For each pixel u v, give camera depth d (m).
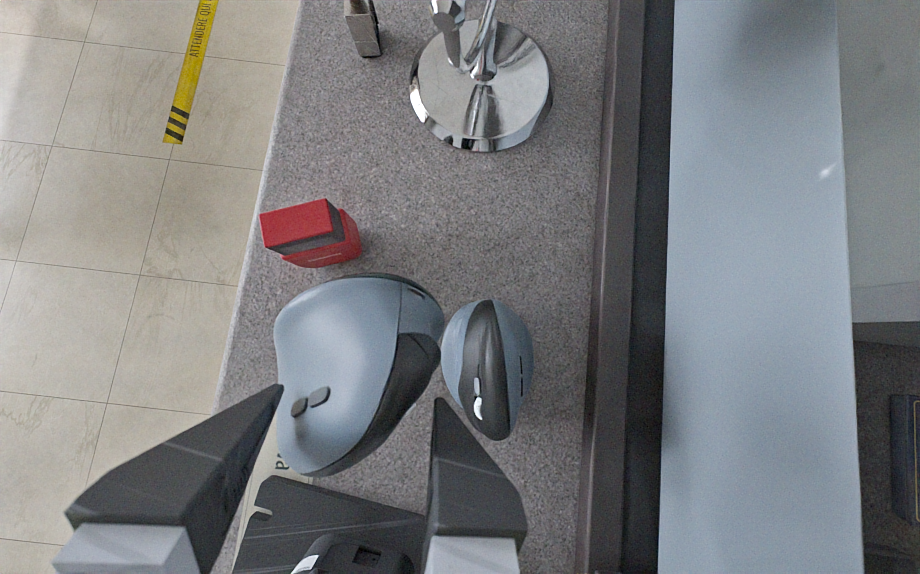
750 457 0.189
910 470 0.280
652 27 0.329
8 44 1.421
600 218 0.305
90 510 0.085
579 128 0.333
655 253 0.297
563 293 0.309
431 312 0.158
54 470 1.193
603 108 0.330
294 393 0.148
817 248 0.166
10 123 1.371
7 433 1.207
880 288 0.182
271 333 0.299
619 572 0.253
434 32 0.345
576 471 0.288
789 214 0.183
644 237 0.299
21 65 1.408
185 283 1.295
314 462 0.130
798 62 0.188
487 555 0.095
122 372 1.244
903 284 0.173
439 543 0.095
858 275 0.194
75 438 1.209
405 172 0.323
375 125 0.329
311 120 0.328
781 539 0.167
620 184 0.299
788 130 0.189
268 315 0.301
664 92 0.319
